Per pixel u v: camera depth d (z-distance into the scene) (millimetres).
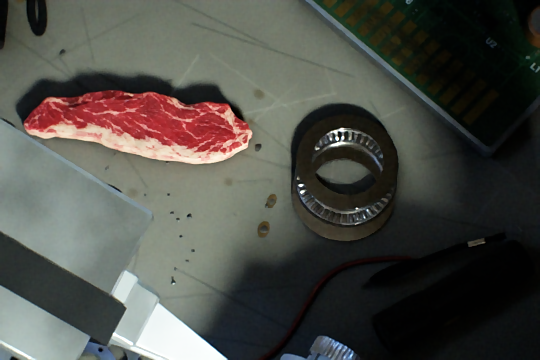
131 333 495
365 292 982
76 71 1032
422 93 1016
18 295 471
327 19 1035
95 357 963
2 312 470
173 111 1012
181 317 974
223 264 987
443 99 1013
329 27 1047
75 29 1043
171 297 978
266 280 983
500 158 1016
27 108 1022
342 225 994
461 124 1008
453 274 965
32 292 473
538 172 1013
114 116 1009
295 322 971
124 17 1047
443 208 1003
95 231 483
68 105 1013
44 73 1031
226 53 1039
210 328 971
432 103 1014
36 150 475
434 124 1024
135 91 1028
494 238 981
